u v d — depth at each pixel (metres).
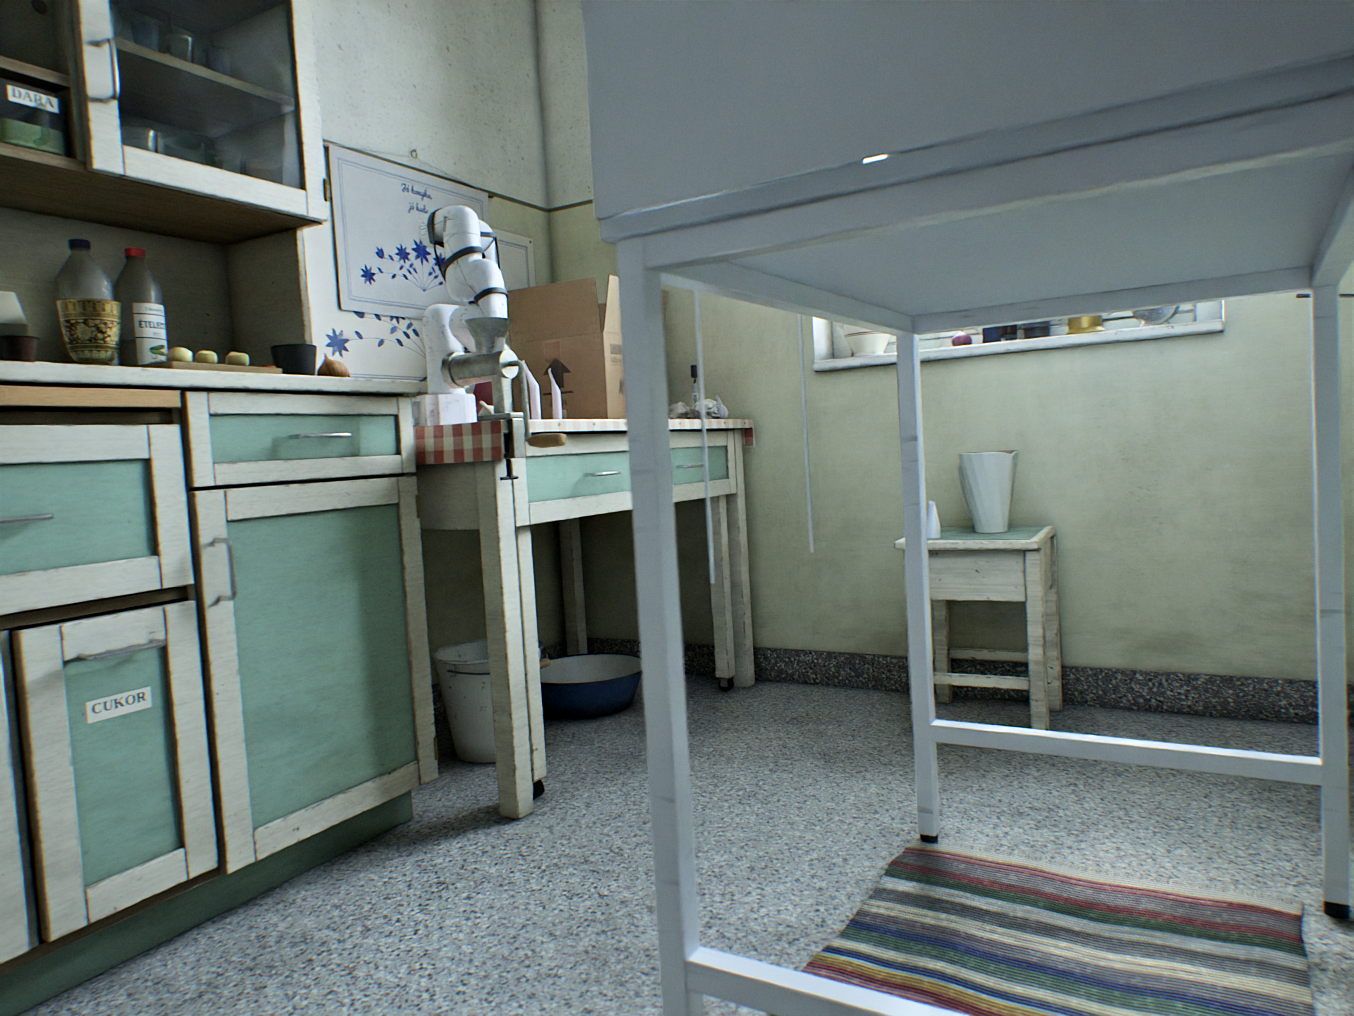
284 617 1.565
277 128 1.922
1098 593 2.331
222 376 1.454
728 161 0.791
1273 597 2.148
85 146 1.497
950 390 2.472
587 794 1.951
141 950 1.400
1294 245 1.106
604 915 1.435
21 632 1.216
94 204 1.674
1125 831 1.624
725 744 2.226
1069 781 1.868
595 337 2.505
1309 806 1.683
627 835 1.730
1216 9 0.604
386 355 2.449
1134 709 2.304
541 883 1.555
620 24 0.836
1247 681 2.180
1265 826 1.611
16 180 1.519
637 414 0.878
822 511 2.675
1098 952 1.248
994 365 2.412
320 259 2.274
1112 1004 1.135
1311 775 1.309
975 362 2.435
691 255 0.835
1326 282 1.220
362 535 1.712
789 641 2.758
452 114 2.689
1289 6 0.584
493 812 1.881
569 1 2.965
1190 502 2.216
